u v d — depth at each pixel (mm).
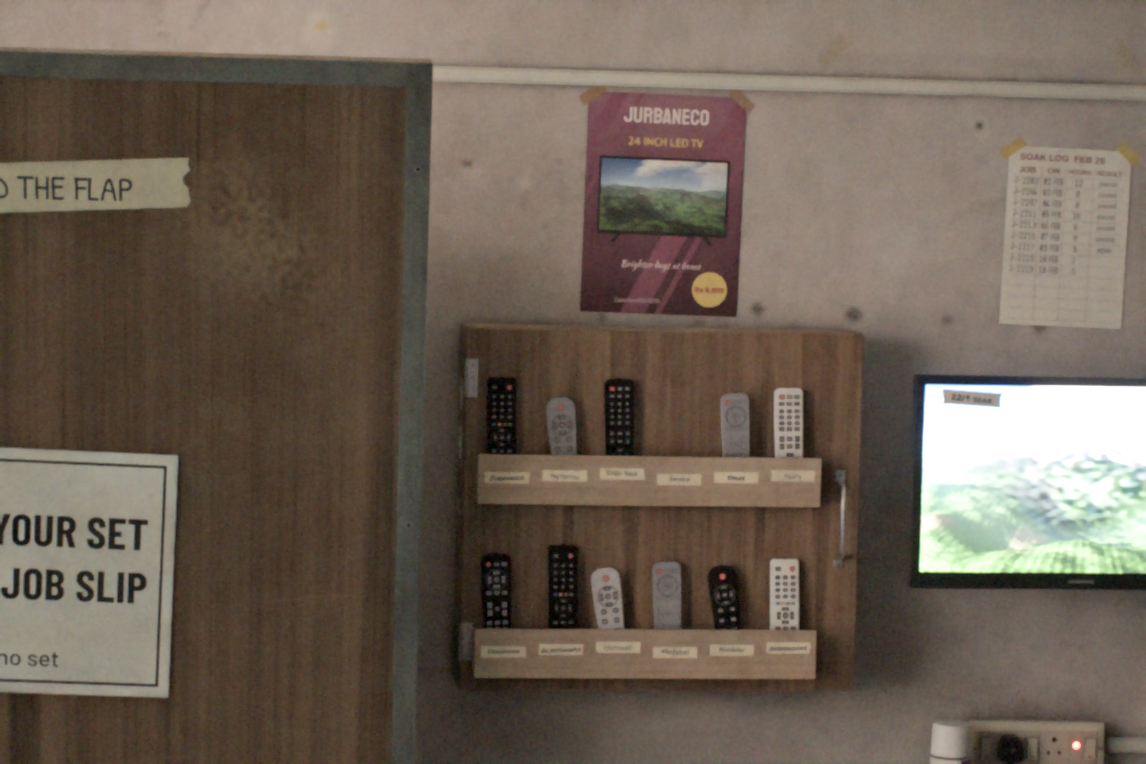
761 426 4162
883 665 4366
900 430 4343
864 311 4323
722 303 4295
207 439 1499
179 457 1500
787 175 4295
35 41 4152
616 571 4131
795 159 4294
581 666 4107
